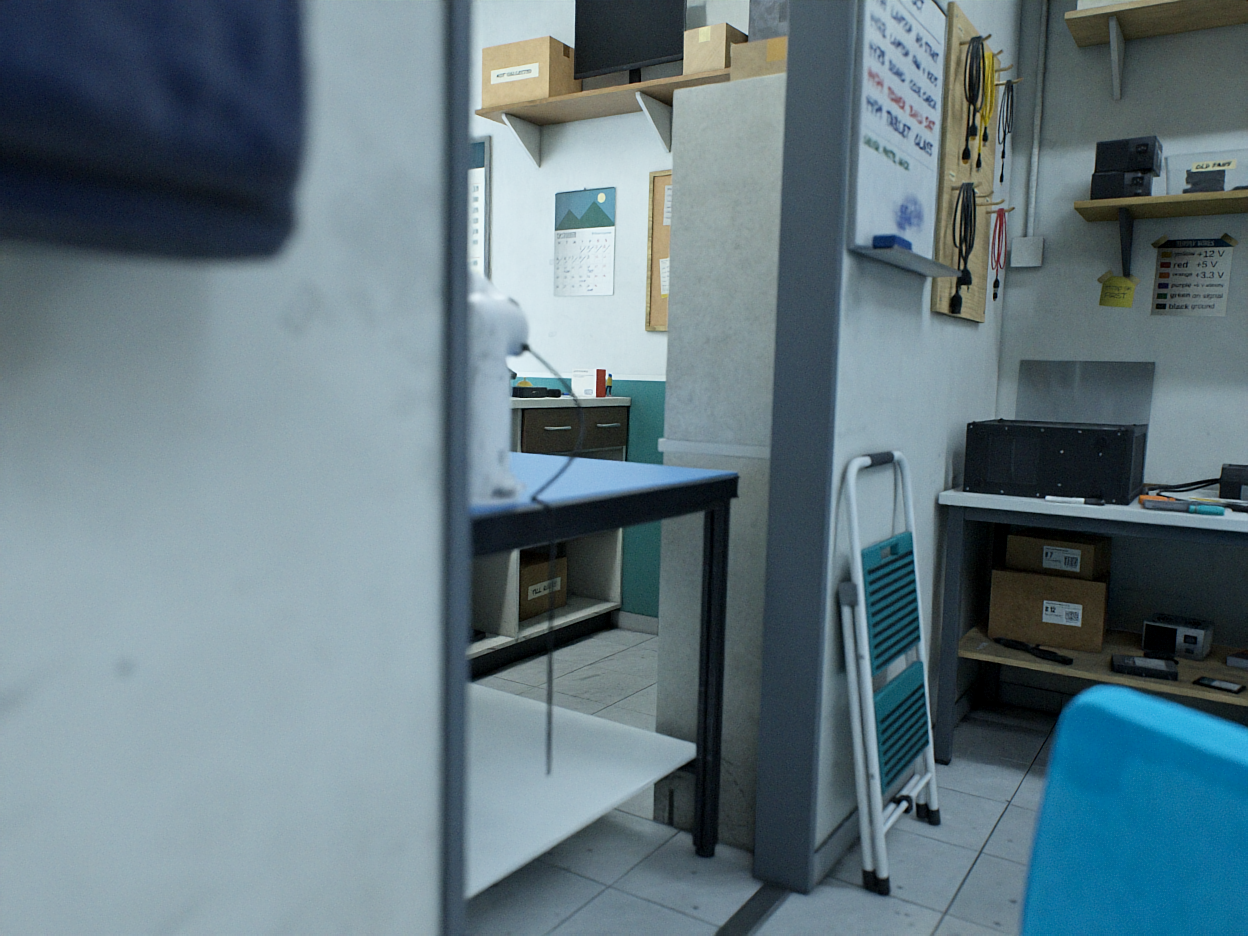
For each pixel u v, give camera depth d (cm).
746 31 349.2
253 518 80.0
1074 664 257.7
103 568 69.7
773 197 199.6
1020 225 304.2
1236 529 220.9
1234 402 276.8
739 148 202.9
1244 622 279.4
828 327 184.6
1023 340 306.2
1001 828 227.7
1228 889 100.0
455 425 97.8
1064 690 307.2
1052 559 276.3
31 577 65.6
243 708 80.6
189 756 76.7
